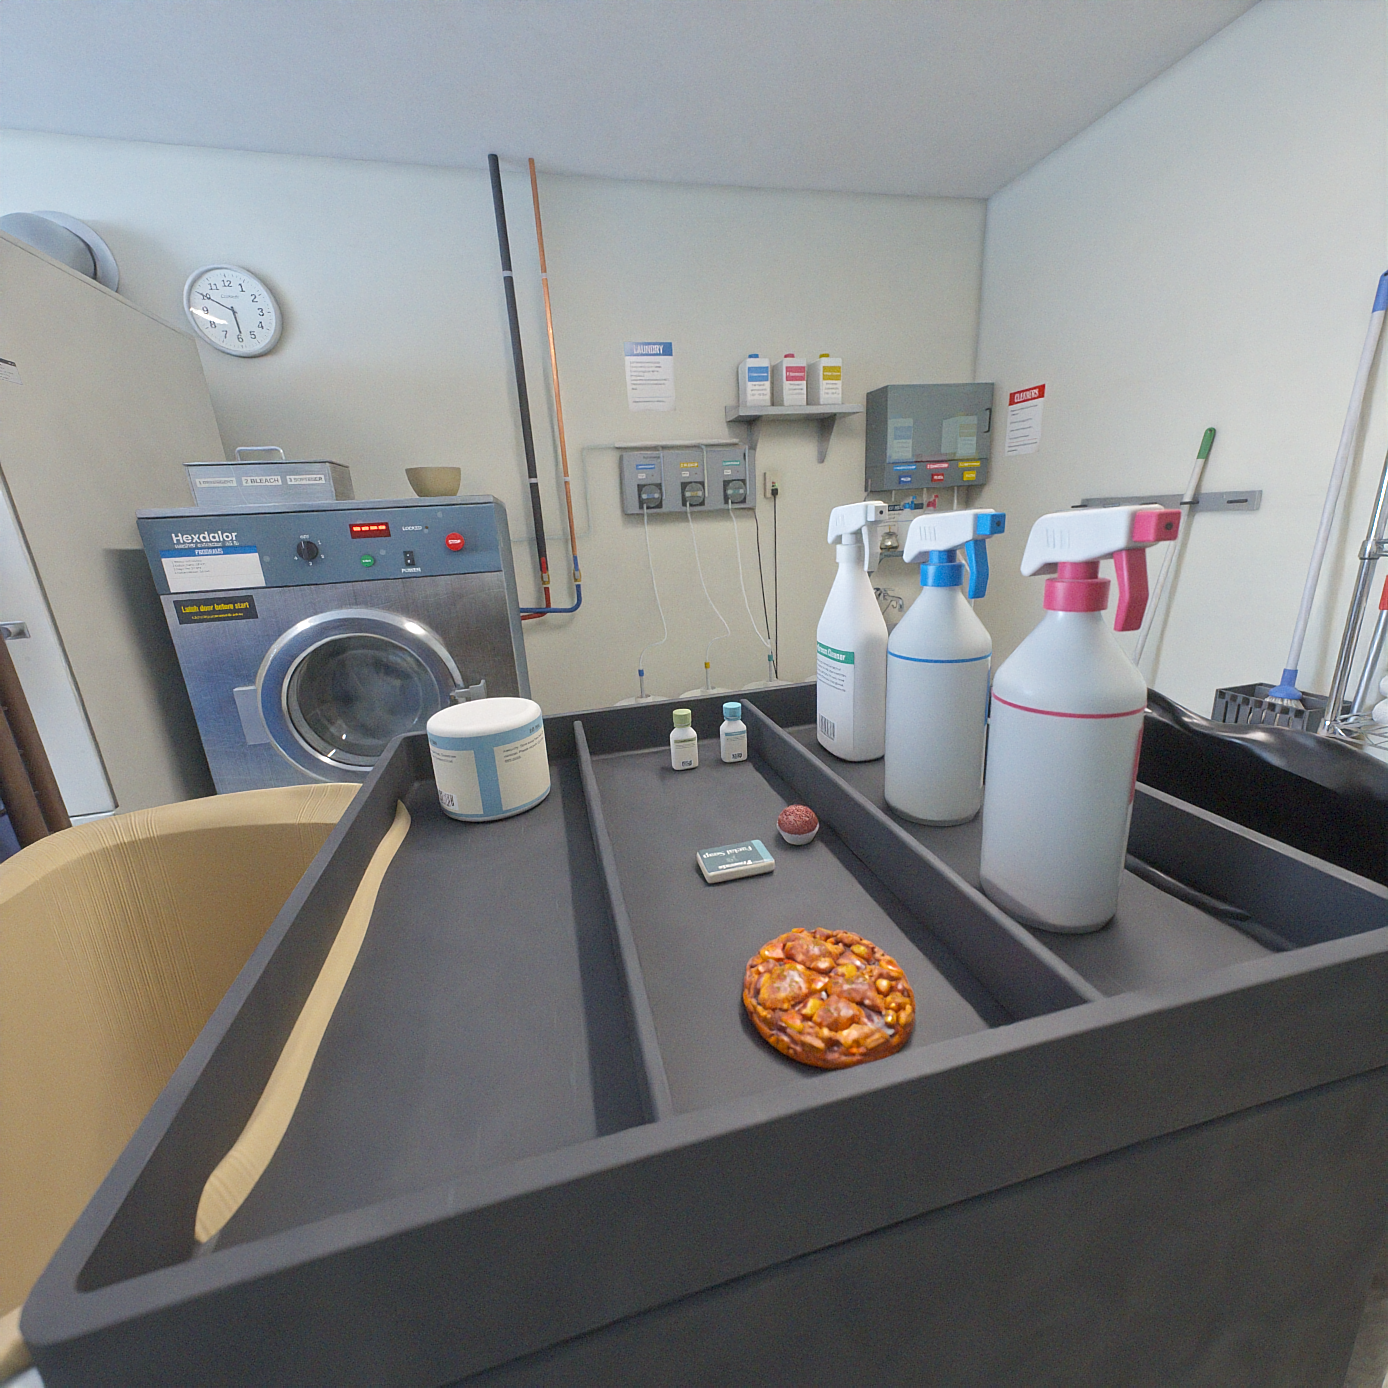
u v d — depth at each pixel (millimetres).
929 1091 257
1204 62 2030
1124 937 411
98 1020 613
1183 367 2177
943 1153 268
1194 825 442
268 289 2367
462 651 1725
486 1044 356
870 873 495
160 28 1728
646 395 2781
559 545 2848
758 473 2991
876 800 615
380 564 1617
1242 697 1890
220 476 1578
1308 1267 366
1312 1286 372
